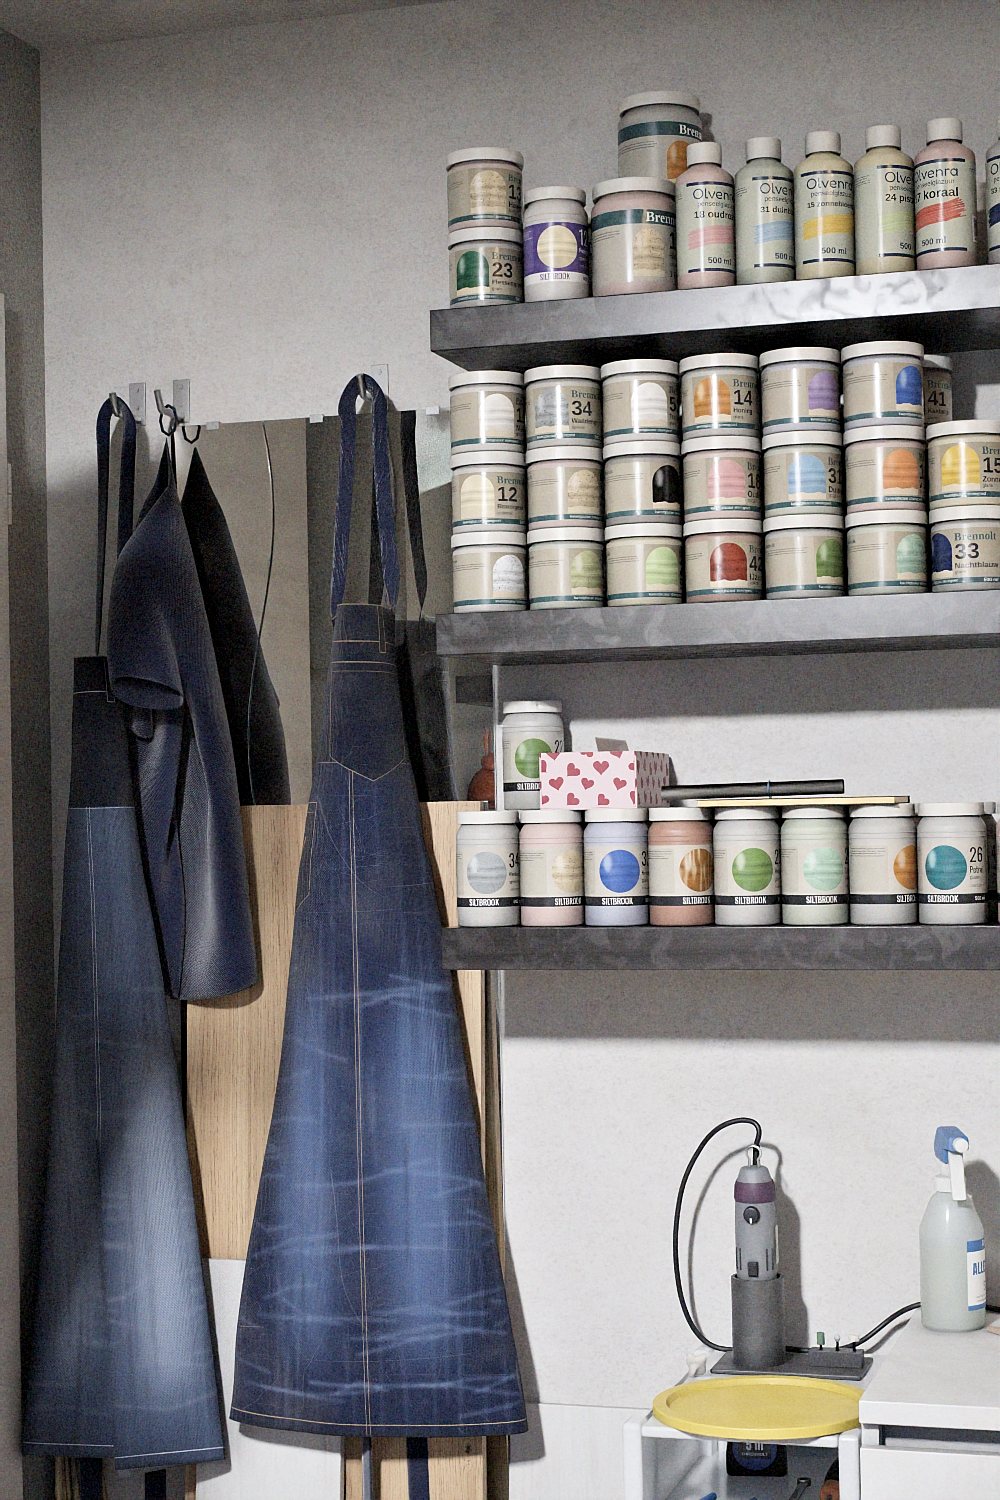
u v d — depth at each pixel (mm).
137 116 3321
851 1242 3013
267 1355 3073
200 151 3293
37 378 3335
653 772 2972
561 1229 3121
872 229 2775
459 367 3180
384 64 3217
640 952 2829
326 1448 3112
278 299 3256
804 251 2800
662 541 2852
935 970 2988
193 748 3226
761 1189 2910
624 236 2857
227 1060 3213
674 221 2880
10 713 3188
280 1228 3072
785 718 3047
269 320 3259
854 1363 2888
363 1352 3019
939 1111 2984
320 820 3065
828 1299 3020
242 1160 3197
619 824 2858
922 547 2779
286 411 3250
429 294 3194
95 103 3340
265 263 3262
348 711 3034
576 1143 3117
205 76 3292
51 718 3344
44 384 3354
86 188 3342
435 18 3197
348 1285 3023
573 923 2879
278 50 3262
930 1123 2987
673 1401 2750
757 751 3057
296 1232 3054
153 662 3102
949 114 2999
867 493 2773
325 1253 3030
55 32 3288
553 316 2872
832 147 2806
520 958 2872
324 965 3042
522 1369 3134
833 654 3031
